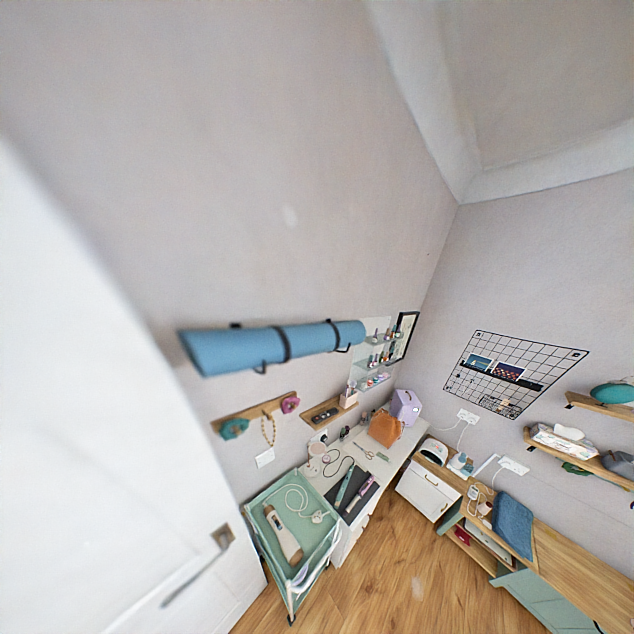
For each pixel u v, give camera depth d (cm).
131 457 35.6
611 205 89.3
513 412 129.5
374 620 122.0
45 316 24.4
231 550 74.1
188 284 41.9
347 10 47.0
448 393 152.7
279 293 56.2
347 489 106.3
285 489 100.4
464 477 138.9
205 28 35.7
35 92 29.8
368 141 58.4
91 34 30.9
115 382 29.6
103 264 35.2
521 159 93.2
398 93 60.4
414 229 91.8
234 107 38.9
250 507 90.4
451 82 66.7
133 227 35.6
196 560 62.4
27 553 34.9
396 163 68.5
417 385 168.5
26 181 21.6
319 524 89.7
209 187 39.3
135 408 32.3
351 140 54.8
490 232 108.4
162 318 41.6
